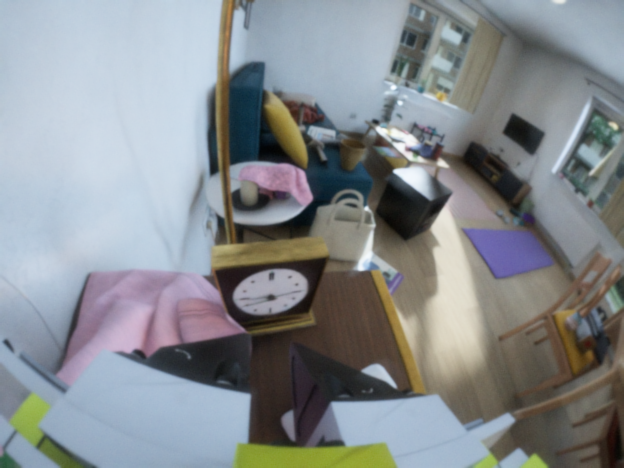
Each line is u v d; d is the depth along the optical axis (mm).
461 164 3359
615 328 582
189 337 166
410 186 1401
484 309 1260
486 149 3021
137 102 297
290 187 696
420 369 943
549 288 1545
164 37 311
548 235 2183
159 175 456
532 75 1890
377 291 284
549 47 1297
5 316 61
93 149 205
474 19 1670
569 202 1759
